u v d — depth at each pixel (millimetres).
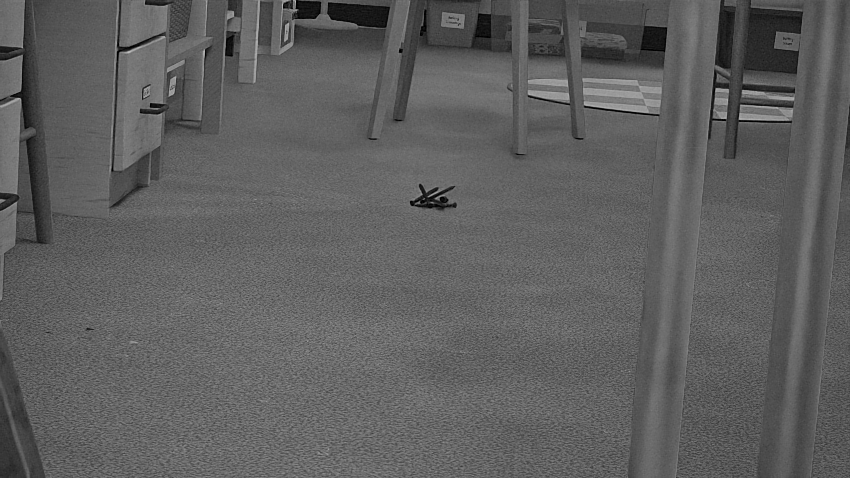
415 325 3082
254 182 4295
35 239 3530
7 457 1910
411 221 3964
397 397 2663
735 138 5172
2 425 1907
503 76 6814
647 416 1150
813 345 1040
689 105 1121
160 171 4239
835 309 3418
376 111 5052
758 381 2886
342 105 5718
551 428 2568
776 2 7356
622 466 2425
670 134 1126
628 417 2646
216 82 4953
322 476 2303
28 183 3769
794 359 1040
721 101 6470
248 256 3513
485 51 7678
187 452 2358
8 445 1908
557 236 3914
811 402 1046
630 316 3251
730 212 4343
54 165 3761
